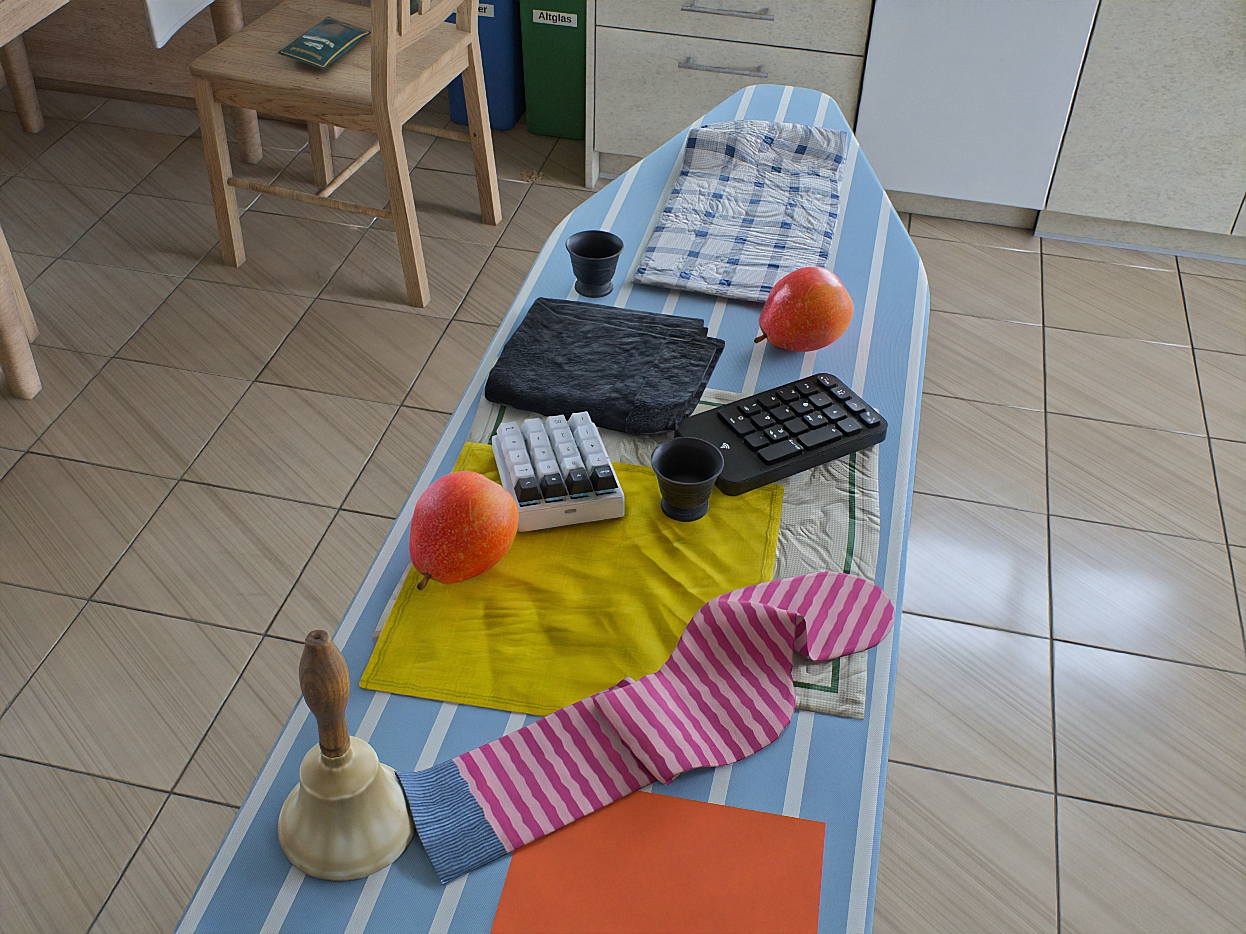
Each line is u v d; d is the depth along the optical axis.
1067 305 2.815
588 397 1.060
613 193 1.350
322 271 2.845
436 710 0.832
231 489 2.302
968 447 2.438
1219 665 2.042
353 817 0.730
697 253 1.248
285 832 0.752
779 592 0.915
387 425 2.446
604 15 2.869
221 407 2.474
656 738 0.802
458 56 2.715
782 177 1.369
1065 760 1.895
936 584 2.163
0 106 3.414
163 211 3.024
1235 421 2.519
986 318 2.775
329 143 3.082
